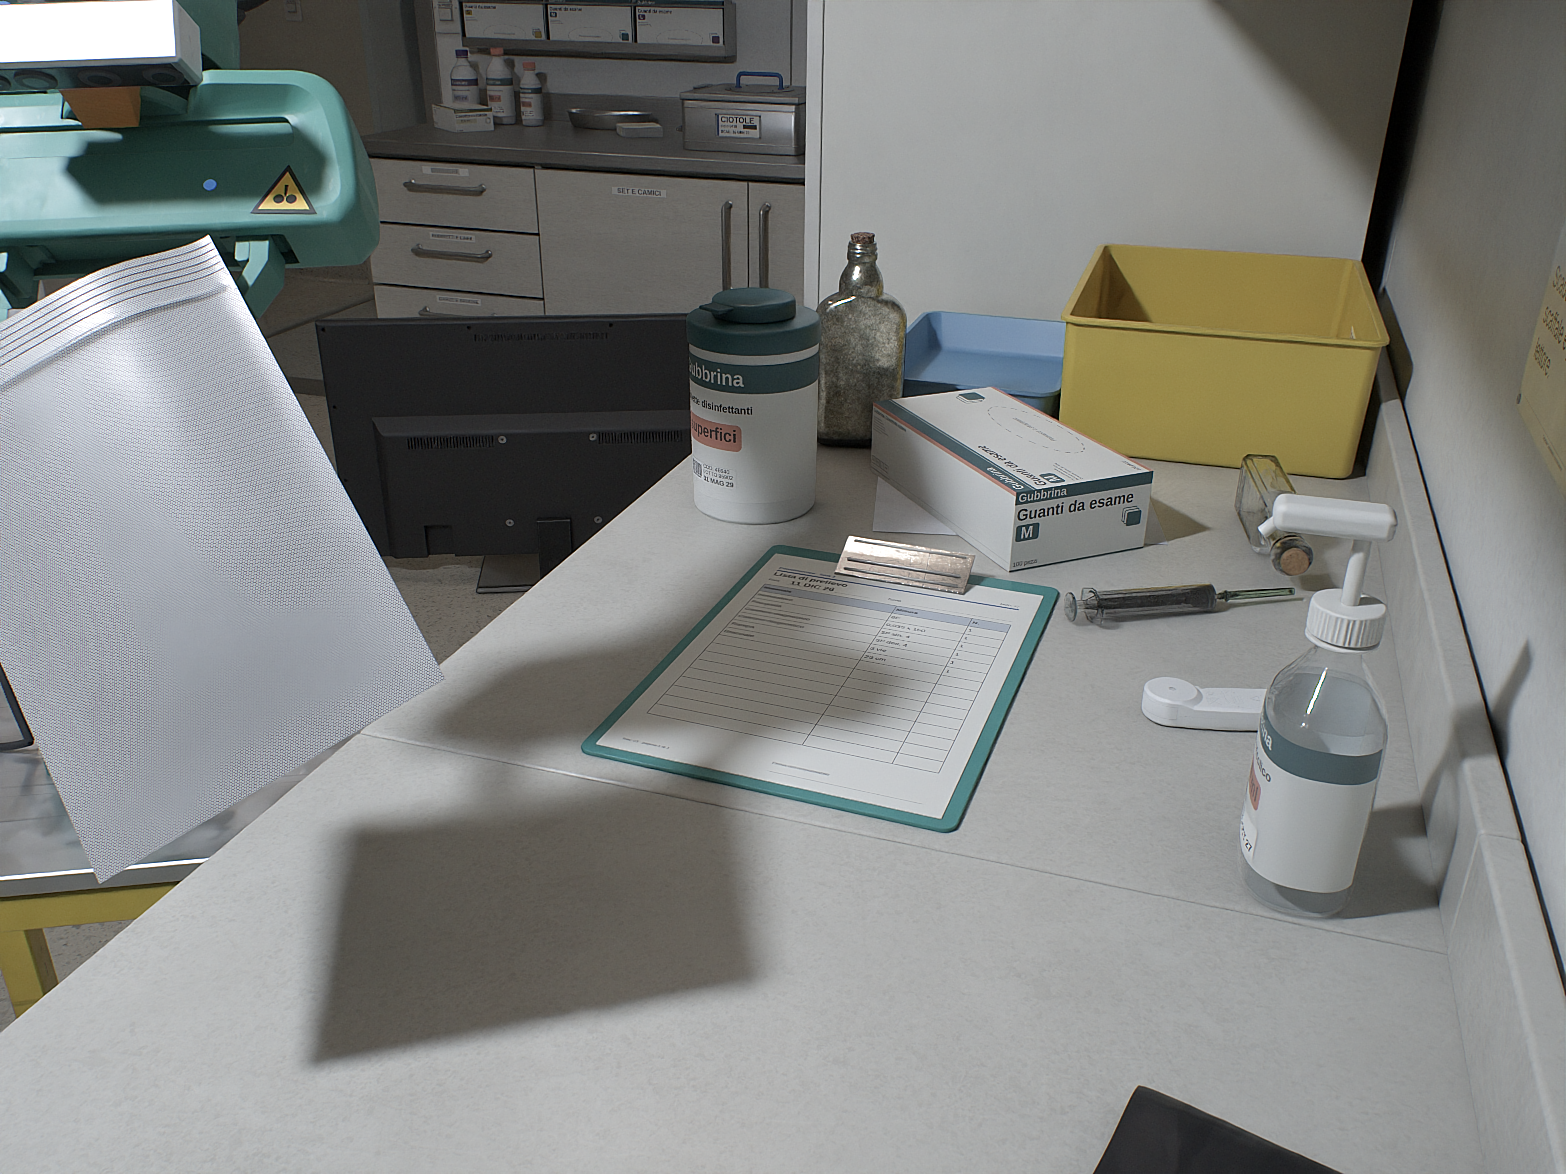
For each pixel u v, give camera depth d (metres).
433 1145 0.524
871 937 0.636
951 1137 0.530
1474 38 1.124
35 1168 0.514
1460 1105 0.548
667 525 1.093
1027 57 1.503
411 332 2.848
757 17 3.431
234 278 5.916
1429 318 1.128
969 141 1.560
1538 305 0.742
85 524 0.518
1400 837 0.713
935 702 0.830
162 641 0.509
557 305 3.337
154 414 0.525
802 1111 0.541
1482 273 0.922
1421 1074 0.562
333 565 0.518
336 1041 0.573
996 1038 0.578
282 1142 0.525
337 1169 0.514
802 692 0.839
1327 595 0.625
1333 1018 0.591
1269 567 1.028
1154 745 0.794
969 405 1.176
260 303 0.573
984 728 0.804
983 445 1.080
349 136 0.573
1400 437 1.094
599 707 0.828
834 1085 0.553
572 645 0.902
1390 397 1.194
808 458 1.096
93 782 0.510
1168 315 1.525
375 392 2.895
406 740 0.793
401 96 5.612
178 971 0.612
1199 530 1.093
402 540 3.021
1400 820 0.727
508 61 3.692
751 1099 0.546
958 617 0.937
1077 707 0.833
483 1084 0.552
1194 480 1.198
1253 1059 0.569
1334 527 0.595
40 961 1.222
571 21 3.514
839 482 1.186
